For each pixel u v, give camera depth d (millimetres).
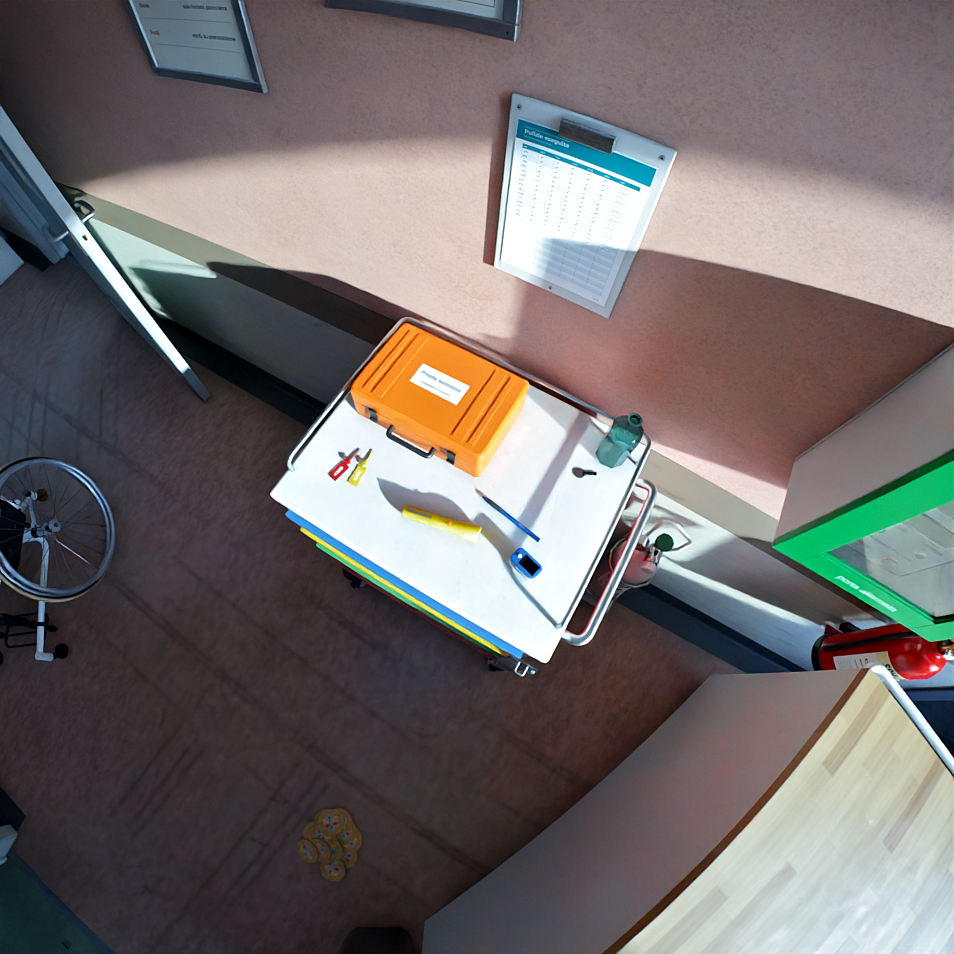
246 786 1529
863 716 826
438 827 1501
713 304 677
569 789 1557
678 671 1721
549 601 871
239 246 1274
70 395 2153
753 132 446
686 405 895
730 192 521
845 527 610
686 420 930
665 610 1813
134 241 1623
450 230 842
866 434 615
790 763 818
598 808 1262
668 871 792
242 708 1637
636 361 875
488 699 1680
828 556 693
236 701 1646
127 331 2314
